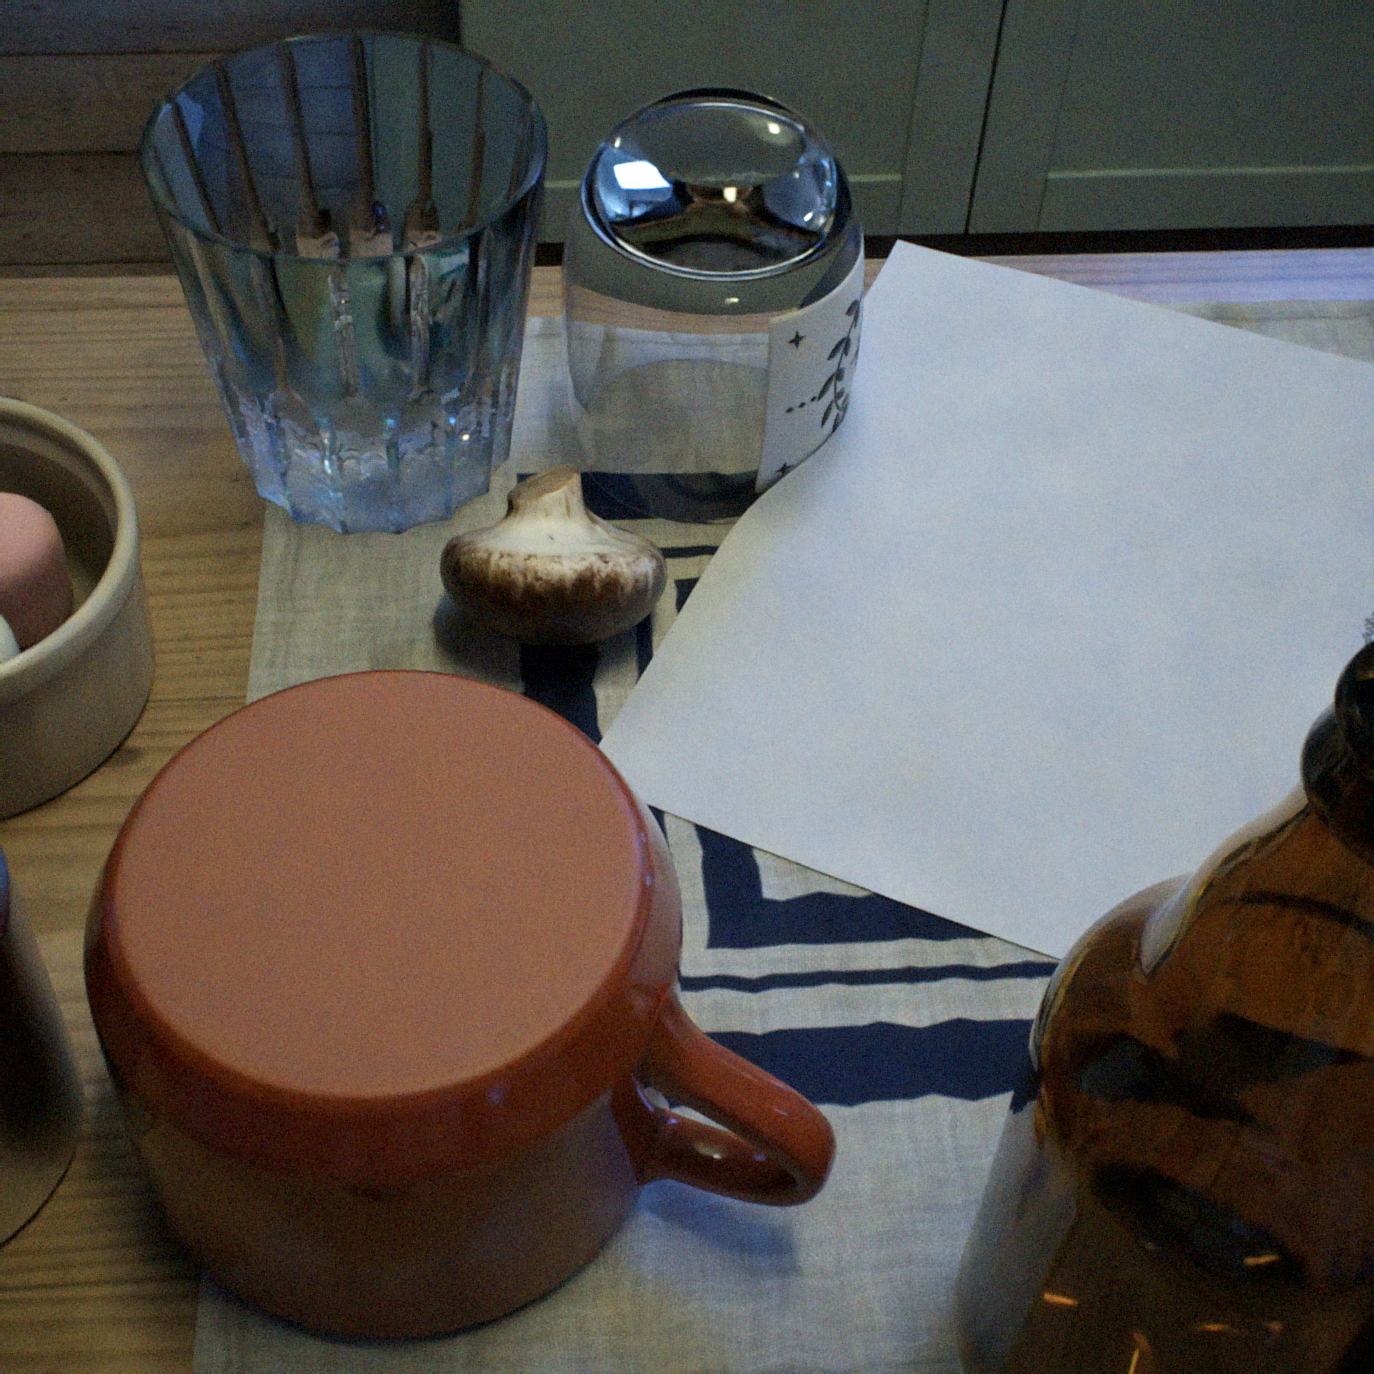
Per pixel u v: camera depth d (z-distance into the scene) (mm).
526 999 323
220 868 336
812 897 429
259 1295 356
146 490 500
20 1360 360
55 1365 360
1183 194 1859
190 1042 316
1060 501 508
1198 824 445
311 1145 314
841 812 443
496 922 332
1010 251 1980
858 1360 365
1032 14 1705
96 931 335
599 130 1762
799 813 443
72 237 1983
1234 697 469
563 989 324
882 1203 385
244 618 474
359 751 353
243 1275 352
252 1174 319
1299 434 528
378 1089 312
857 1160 390
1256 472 518
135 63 2174
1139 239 1982
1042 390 535
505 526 452
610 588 443
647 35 1697
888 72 1744
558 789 350
